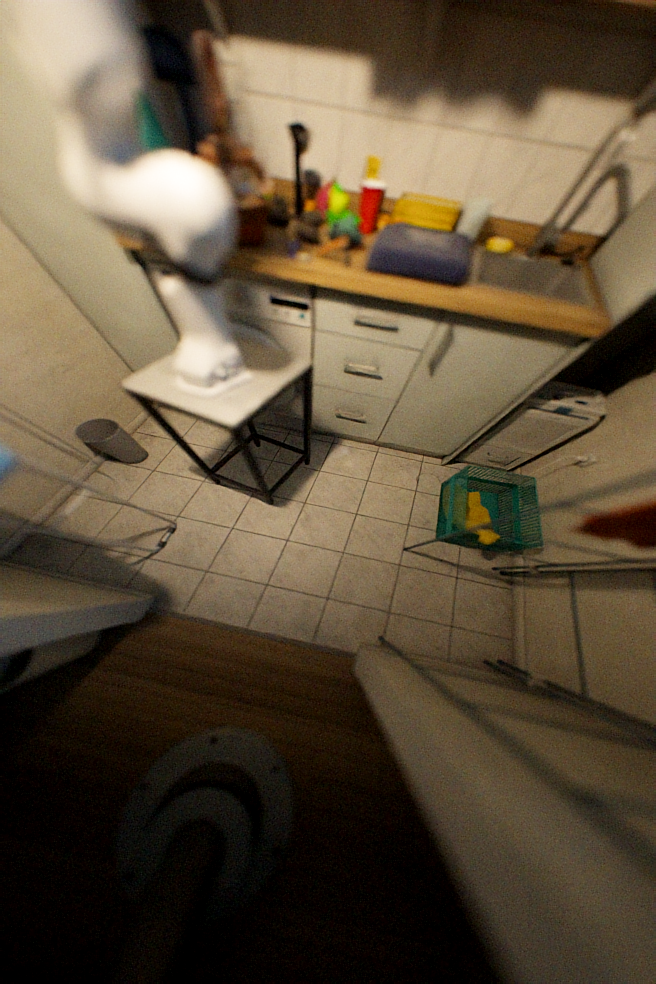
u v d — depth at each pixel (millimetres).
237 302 830
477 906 271
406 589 1150
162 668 946
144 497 1264
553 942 208
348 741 889
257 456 1435
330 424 1373
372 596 1125
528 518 1158
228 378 665
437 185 781
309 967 670
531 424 1118
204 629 1016
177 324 984
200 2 597
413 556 1226
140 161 336
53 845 732
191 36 638
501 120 658
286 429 1546
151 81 658
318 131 733
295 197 776
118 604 851
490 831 286
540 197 762
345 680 972
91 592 902
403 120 688
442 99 647
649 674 663
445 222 772
